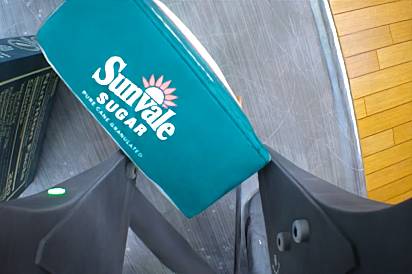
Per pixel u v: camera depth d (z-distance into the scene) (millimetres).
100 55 110
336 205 74
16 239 50
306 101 297
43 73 237
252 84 291
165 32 109
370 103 1168
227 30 277
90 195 87
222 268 347
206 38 278
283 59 285
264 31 278
